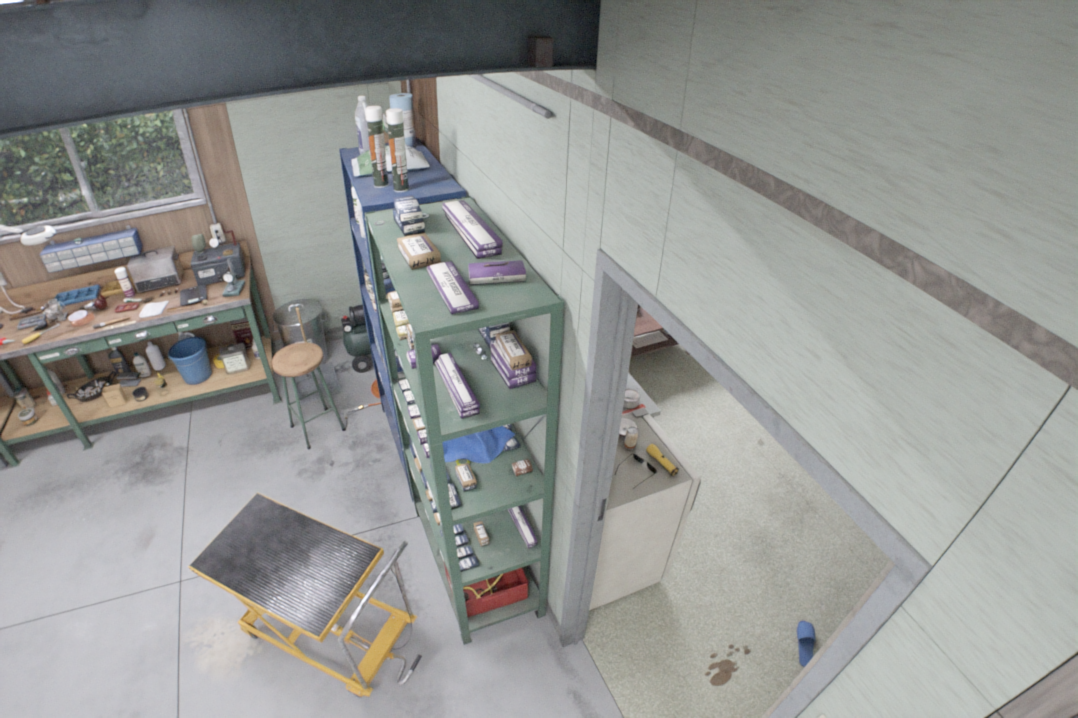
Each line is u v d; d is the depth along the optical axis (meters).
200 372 3.675
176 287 3.446
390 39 1.039
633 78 1.074
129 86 0.888
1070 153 0.442
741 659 2.549
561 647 2.600
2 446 3.146
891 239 0.650
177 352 3.687
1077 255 0.458
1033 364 0.519
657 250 1.156
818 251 0.767
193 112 3.138
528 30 1.136
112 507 3.065
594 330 1.502
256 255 3.840
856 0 0.599
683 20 0.893
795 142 0.753
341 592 2.108
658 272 1.173
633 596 2.831
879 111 0.618
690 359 4.463
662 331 4.537
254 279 3.885
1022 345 0.526
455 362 1.934
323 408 3.871
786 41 0.714
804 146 0.740
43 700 2.160
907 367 0.671
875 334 0.708
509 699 2.386
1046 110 0.451
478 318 1.558
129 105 0.905
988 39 0.480
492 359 2.023
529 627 2.679
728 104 0.855
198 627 2.537
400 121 2.129
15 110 0.825
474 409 1.814
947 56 0.523
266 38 0.944
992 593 0.605
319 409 3.861
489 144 1.957
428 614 2.708
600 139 1.253
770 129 0.789
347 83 1.015
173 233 3.492
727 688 2.435
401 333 2.119
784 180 0.792
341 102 3.497
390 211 2.136
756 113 0.806
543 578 2.499
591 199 1.364
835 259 0.742
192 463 3.393
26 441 3.435
